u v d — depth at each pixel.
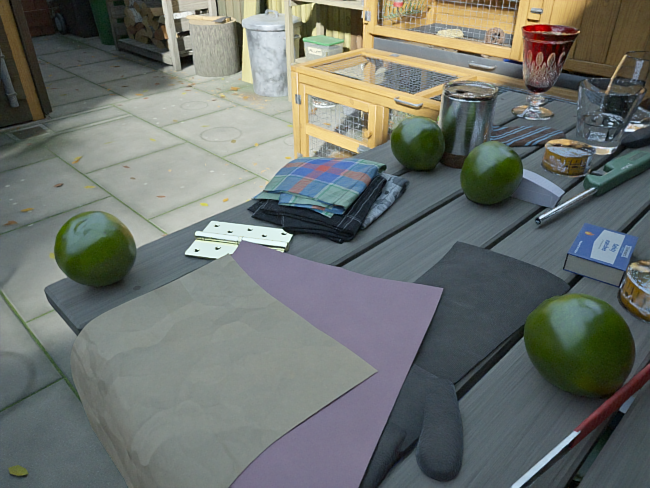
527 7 1.790
